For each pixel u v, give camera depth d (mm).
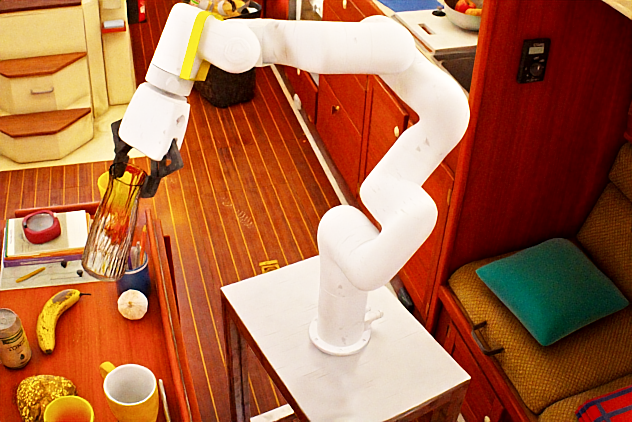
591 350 1664
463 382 1278
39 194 2789
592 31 1726
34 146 2945
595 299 1692
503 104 1746
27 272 1383
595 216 2006
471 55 2107
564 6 1661
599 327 1736
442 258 1962
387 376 1287
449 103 1152
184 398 1114
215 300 2348
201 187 2924
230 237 2653
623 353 1653
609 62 1796
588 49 1751
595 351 1661
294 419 1921
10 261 1382
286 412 1791
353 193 2727
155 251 1446
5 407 1068
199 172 3019
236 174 3023
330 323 1313
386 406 1220
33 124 2957
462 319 1873
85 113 3078
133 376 1086
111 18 3259
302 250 2612
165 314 1286
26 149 2940
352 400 1231
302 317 1420
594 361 1632
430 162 1206
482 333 1800
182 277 2437
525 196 1935
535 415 1580
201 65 1119
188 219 2731
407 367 1308
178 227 2683
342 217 1235
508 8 1613
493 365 1720
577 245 2047
